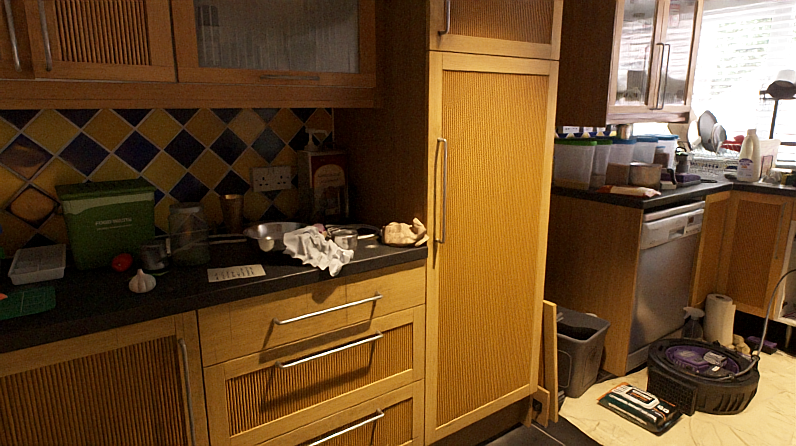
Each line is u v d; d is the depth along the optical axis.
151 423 1.157
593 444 1.978
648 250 2.366
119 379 1.098
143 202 1.360
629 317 2.381
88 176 1.504
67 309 1.064
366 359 1.493
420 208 1.548
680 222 2.474
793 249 2.630
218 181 1.731
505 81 1.623
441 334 1.660
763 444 1.959
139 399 1.131
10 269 1.235
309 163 1.755
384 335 1.517
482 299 1.751
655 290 2.483
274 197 1.860
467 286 1.691
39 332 0.981
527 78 1.680
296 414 1.379
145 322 1.104
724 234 2.840
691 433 2.027
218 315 1.198
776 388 2.347
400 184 1.622
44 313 1.044
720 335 2.746
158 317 1.107
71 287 1.193
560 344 2.258
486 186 1.658
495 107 1.619
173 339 1.151
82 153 1.484
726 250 2.842
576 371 2.235
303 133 1.881
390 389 1.566
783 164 3.057
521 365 1.950
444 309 1.650
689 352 2.389
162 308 1.108
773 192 2.610
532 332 1.952
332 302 1.381
